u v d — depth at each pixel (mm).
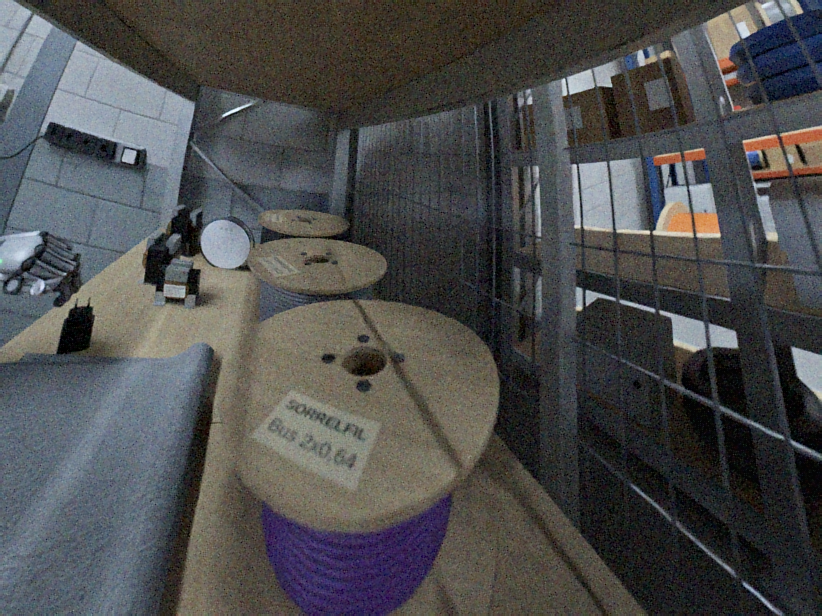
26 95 581
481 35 382
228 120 1032
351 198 1108
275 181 1003
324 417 104
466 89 423
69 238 476
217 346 247
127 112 814
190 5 329
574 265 265
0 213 373
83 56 788
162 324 249
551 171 340
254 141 1045
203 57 565
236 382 119
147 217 672
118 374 134
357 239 970
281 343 185
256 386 121
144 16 374
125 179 694
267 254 431
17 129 516
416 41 406
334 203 982
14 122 518
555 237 287
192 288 347
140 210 670
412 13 329
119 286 291
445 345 207
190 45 492
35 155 526
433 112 540
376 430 98
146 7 342
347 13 334
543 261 284
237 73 673
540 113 396
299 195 1018
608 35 230
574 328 213
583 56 251
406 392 137
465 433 95
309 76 625
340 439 88
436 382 150
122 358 158
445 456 78
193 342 238
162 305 292
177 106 944
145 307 270
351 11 329
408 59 479
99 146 667
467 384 145
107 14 347
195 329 267
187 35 439
